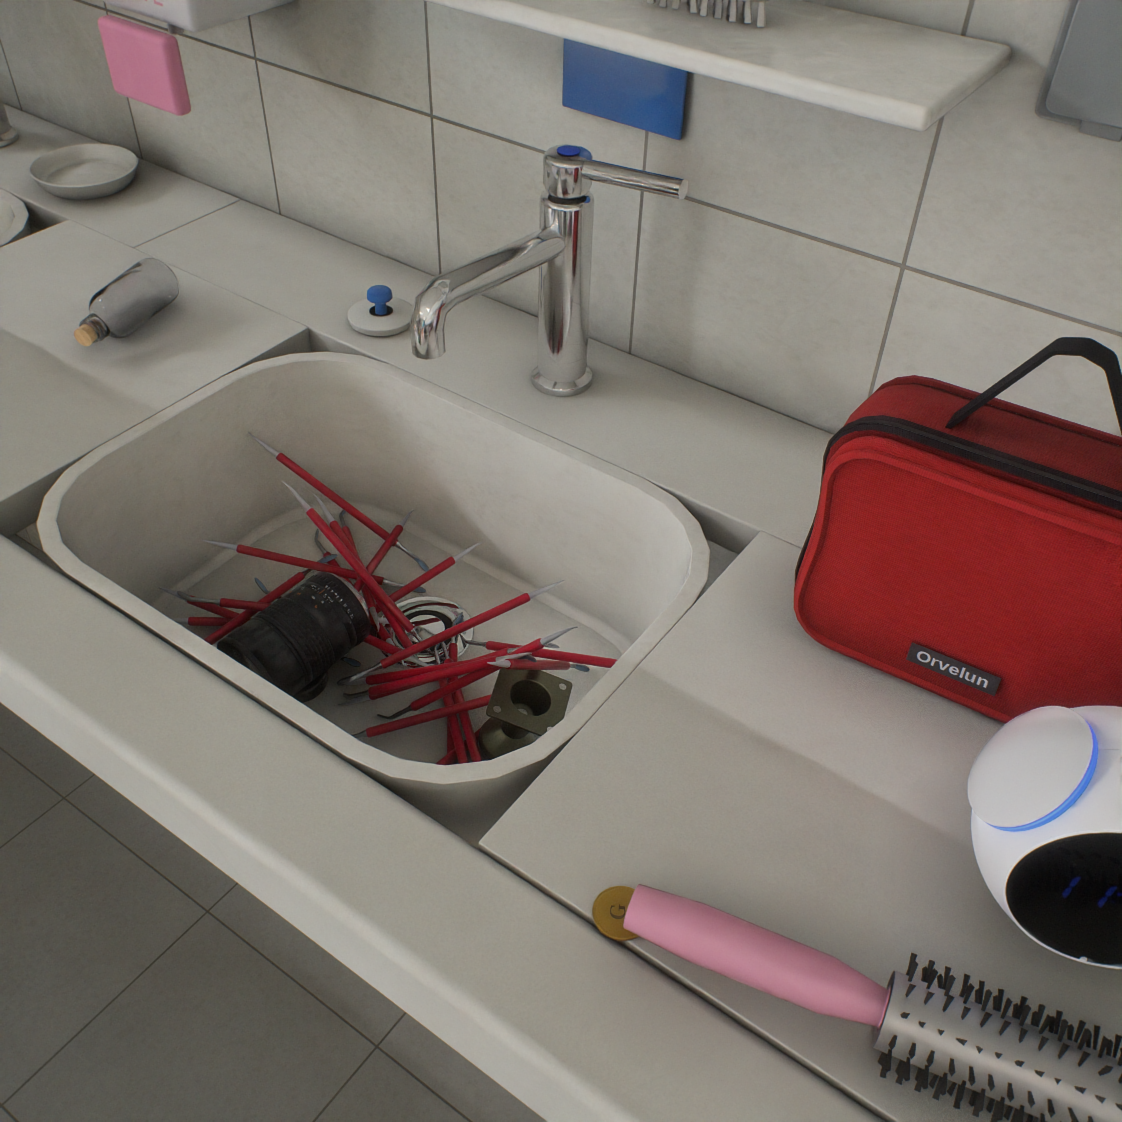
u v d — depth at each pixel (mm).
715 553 969
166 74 850
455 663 743
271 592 854
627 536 799
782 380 826
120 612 680
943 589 589
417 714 771
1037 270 673
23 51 1171
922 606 601
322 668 774
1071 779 463
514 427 819
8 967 1405
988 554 563
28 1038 1341
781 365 820
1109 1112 436
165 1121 1275
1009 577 564
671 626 673
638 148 791
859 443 570
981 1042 451
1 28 1172
